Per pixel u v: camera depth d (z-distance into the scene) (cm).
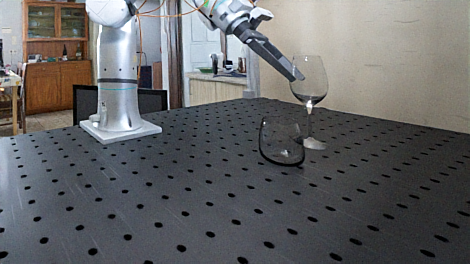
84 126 82.1
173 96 337.2
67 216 40.5
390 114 85.1
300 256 31.9
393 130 75.3
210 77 206.0
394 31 84.7
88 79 469.1
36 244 34.8
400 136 70.3
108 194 46.2
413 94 81.1
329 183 48.1
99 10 71.8
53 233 36.8
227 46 262.6
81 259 32.2
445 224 36.8
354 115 90.9
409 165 54.2
